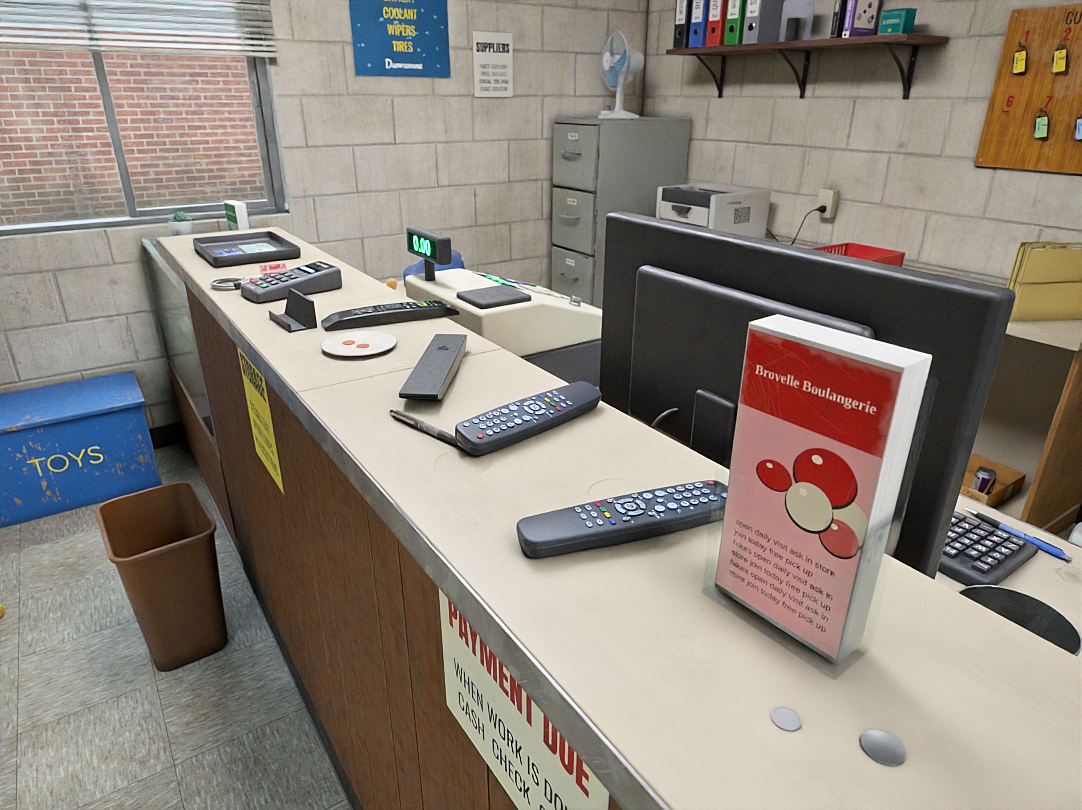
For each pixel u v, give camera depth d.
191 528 2.078
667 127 3.557
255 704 1.793
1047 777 0.391
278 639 1.946
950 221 2.688
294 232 3.090
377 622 0.977
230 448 1.883
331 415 0.828
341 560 1.078
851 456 0.416
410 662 0.883
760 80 3.241
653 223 0.861
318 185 3.079
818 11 2.937
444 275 1.488
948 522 0.652
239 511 2.034
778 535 0.474
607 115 3.529
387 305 1.176
